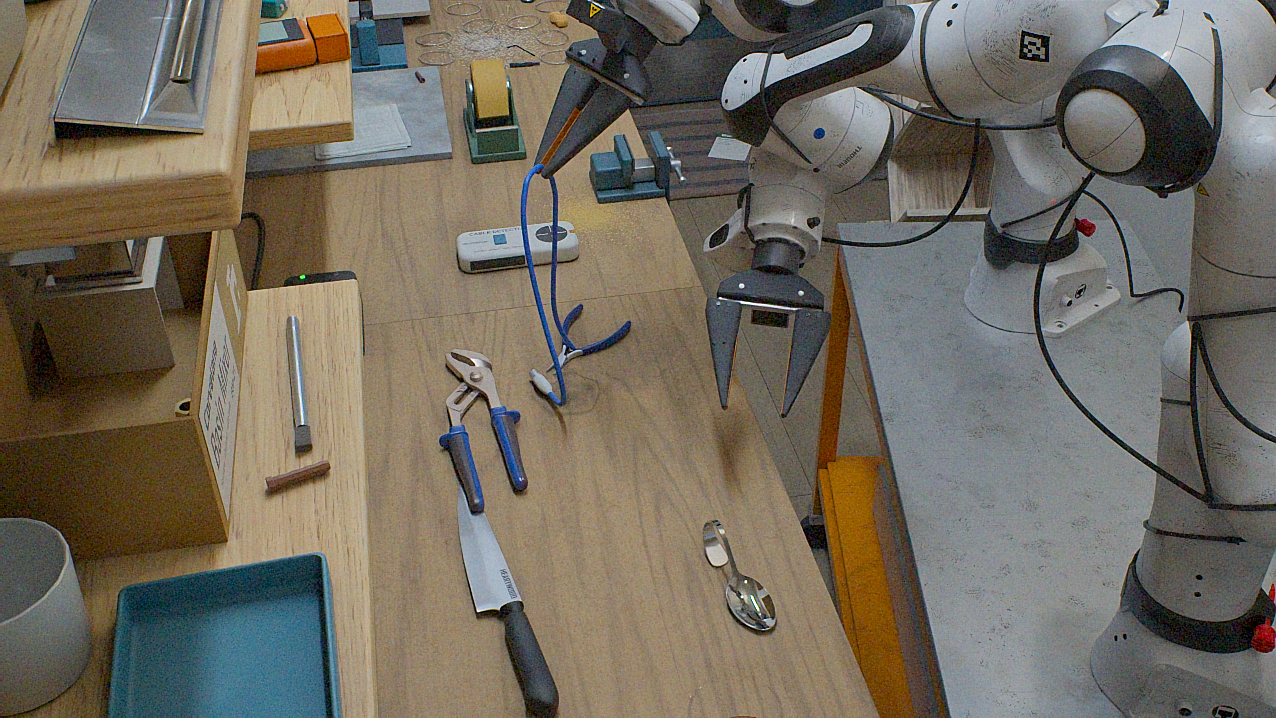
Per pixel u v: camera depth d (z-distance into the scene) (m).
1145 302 1.890
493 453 1.407
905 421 1.685
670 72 3.890
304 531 0.705
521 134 1.963
